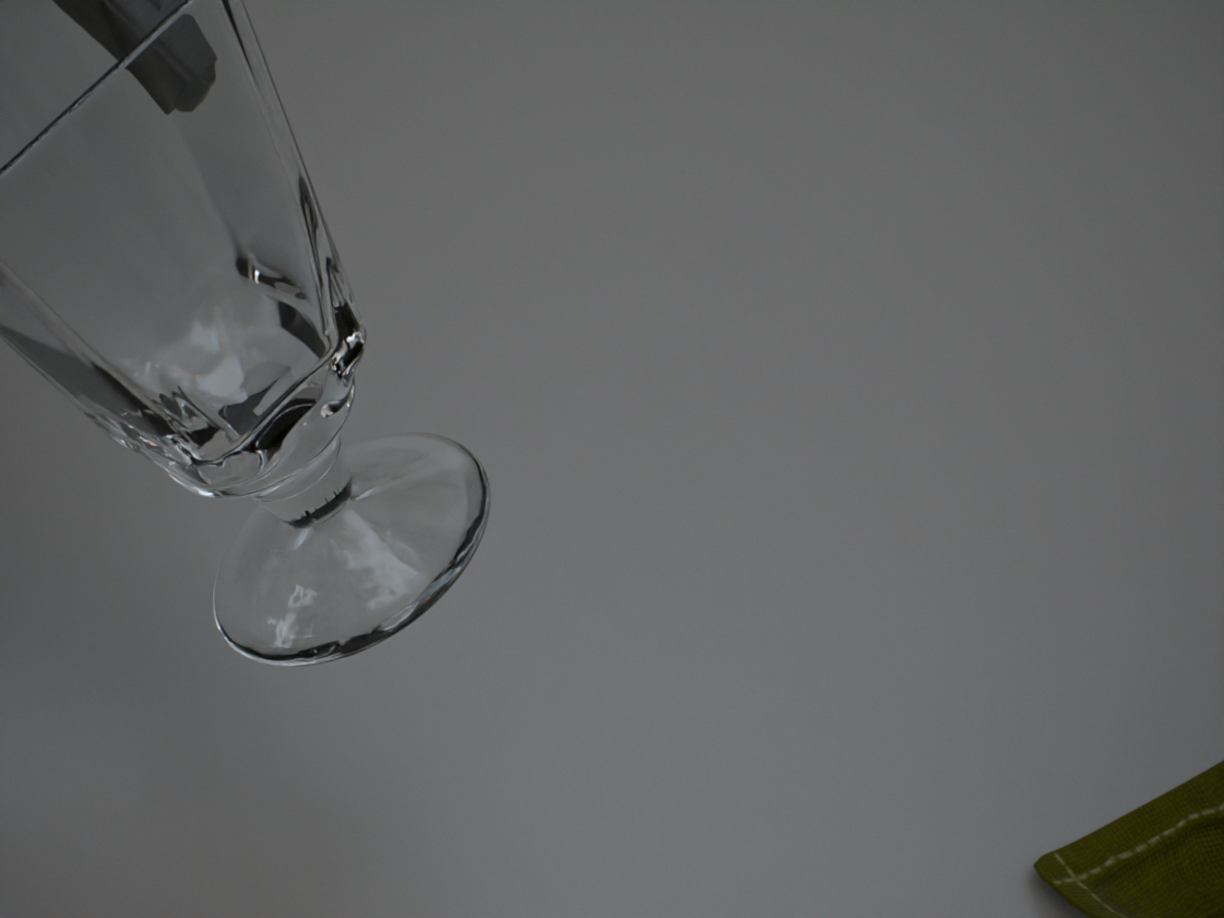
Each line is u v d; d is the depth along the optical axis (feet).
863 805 1.548
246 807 1.523
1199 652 1.604
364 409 1.639
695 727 1.562
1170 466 1.658
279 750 1.539
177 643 1.564
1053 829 1.549
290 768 1.535
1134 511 1.643
